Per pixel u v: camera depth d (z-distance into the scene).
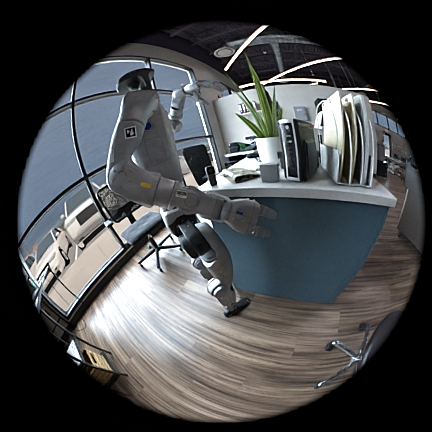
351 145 0.198
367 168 0.216
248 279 0.754
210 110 2.730
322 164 0.435
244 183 0.439
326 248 0.397
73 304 0.644
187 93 0.350
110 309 0.835
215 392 0.265
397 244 0.458
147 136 0.251
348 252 0.350
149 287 1.062
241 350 0.514
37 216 0.342
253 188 0.390
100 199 0.982
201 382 0.337
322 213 0.341
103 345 0.452
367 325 0.225
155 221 1.140
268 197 0.404
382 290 0.342
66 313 0.484
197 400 0.200
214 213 0.268
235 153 1.492
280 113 0.489
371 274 0.513
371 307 0.327
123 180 0.181
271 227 0.466
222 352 0.522
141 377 0.299
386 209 0.187
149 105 0.166
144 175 0.199
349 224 0.302
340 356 0.212
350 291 0.538
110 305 0.879
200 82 0.284
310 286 0.554
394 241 0.511
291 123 0.251
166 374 0.372
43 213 0.428
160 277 1.153
